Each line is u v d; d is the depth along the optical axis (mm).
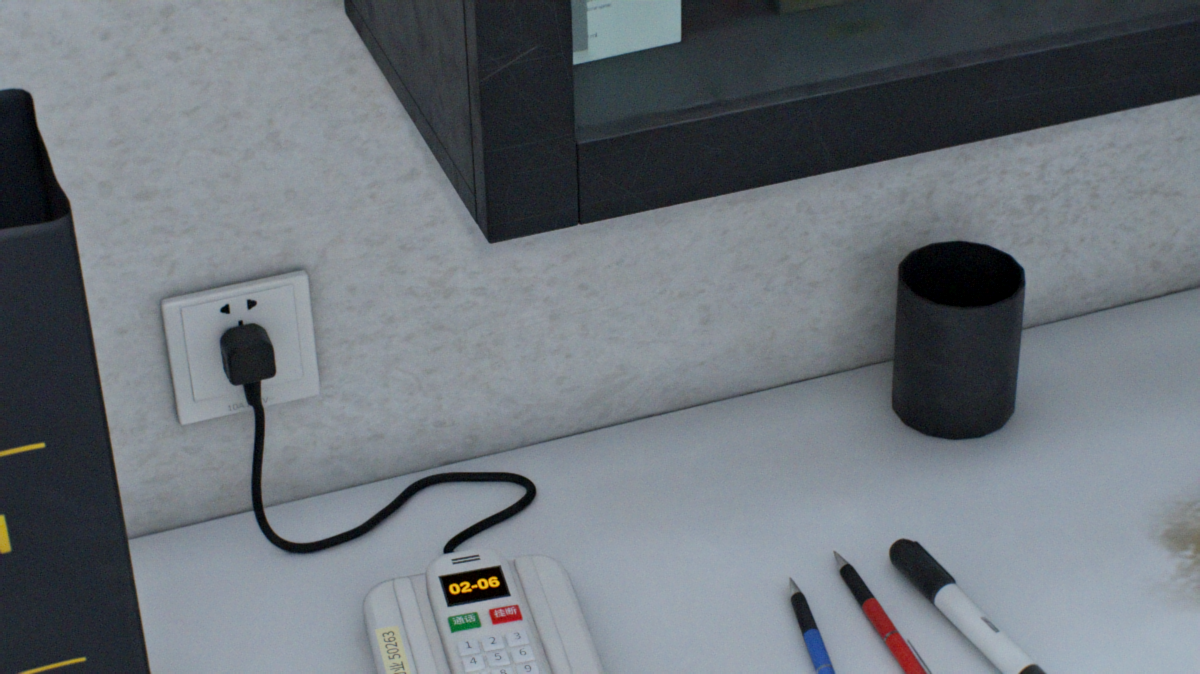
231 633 1389
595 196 1133
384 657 1335
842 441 1528
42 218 1177
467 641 1306
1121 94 1212
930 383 1505
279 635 1386
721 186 1155
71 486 1112
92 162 1325
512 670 1287
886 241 1551
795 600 1389
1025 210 1578
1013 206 1573
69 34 1281
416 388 1483
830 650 1365
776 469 1505
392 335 1456
